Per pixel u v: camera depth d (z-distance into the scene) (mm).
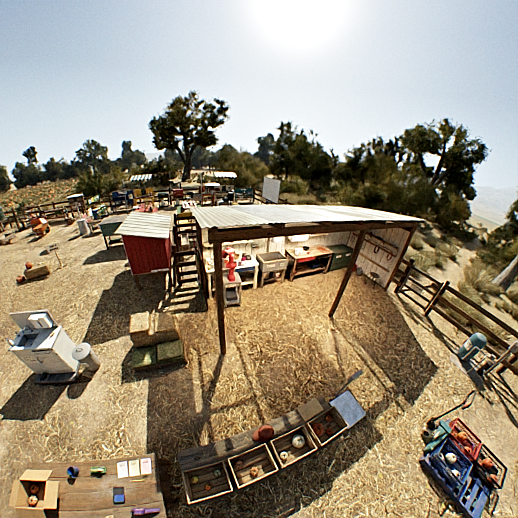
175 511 927
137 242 3762
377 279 5474
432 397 2113
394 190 14532
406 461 1337
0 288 3045
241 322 3851
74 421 1461
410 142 19911
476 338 2409
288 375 2801
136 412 1898
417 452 1400
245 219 2150
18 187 39686
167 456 1482
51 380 1772
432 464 1180
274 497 1186
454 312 3936
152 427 1773
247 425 2019
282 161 32421
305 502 1117
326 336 3611
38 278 3901
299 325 3879
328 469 1455
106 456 1248
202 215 2490
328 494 1174
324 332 3711
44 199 15158
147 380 2393
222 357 3036
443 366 2633
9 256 4550
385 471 1296
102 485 706
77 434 1332
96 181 12853
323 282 5448
